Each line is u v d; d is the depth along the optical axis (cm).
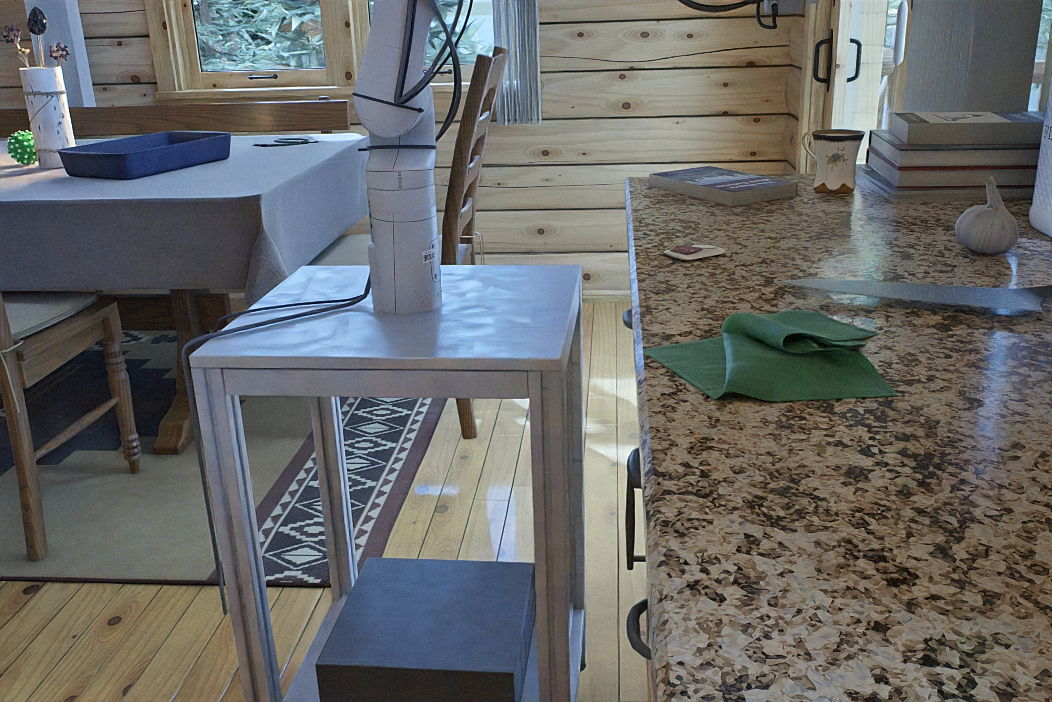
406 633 148.4
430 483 248.5
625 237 392.0
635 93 372.2
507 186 388.8
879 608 40.7
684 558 44.8
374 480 249.6
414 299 132.1
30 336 218.8
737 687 36.3
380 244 130.4
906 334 72.8
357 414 290.4
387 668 141.0
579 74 373.3
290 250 237.2
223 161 274.2
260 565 132.6
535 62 361.6
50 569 214.3
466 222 266.4
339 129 351.0
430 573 163.8
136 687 176.8
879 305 79.7
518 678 144.2
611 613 193.4
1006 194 116.8
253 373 119.6
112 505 241.4
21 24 383.3
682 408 61.1
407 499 240.8
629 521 110.5
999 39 138.2
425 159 129.1
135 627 194.2
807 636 39.1
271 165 264.2
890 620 39.9
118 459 266.4
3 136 362.5
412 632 148.6
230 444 123.1
